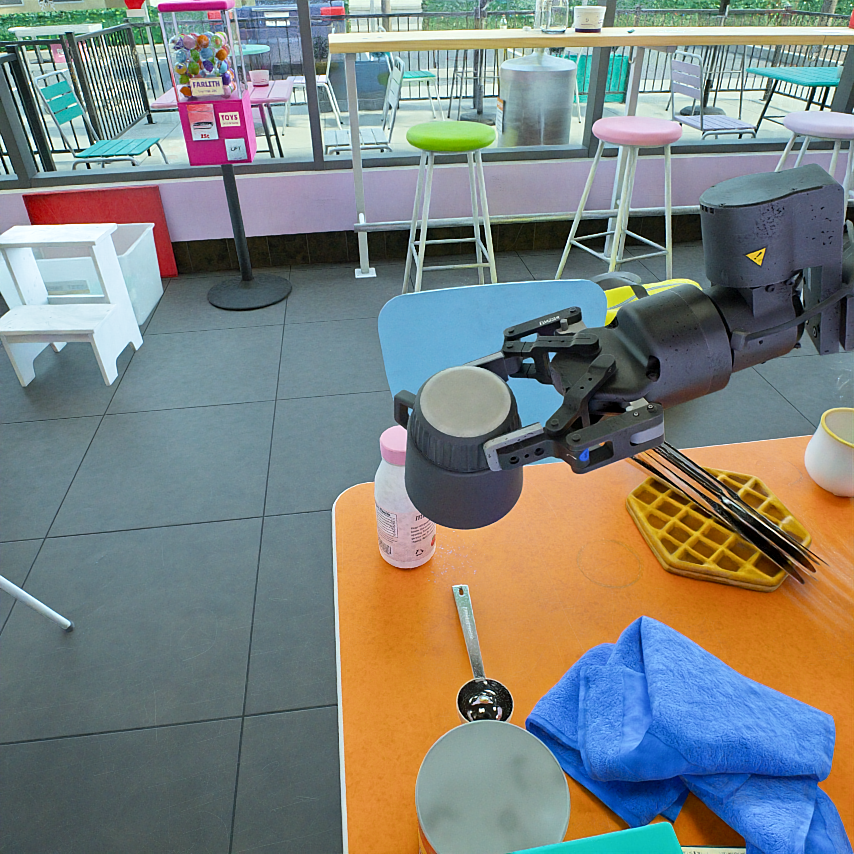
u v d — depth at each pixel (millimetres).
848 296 368
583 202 2661
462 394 405
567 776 486
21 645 1452
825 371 2385
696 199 3399
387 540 637
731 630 590
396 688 549
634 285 2189
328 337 2654
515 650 578
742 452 805
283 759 1237
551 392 1218
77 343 2649
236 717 1309
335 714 1313
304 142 5677
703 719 457
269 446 2056
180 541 1718
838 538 682
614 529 699
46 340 2262
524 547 680
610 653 552
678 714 457
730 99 7342
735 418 2146
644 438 371
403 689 548
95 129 5060
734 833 449
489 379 412
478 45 2372
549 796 380
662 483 727
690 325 386
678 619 602
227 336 2676
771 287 380
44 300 2493
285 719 1305
